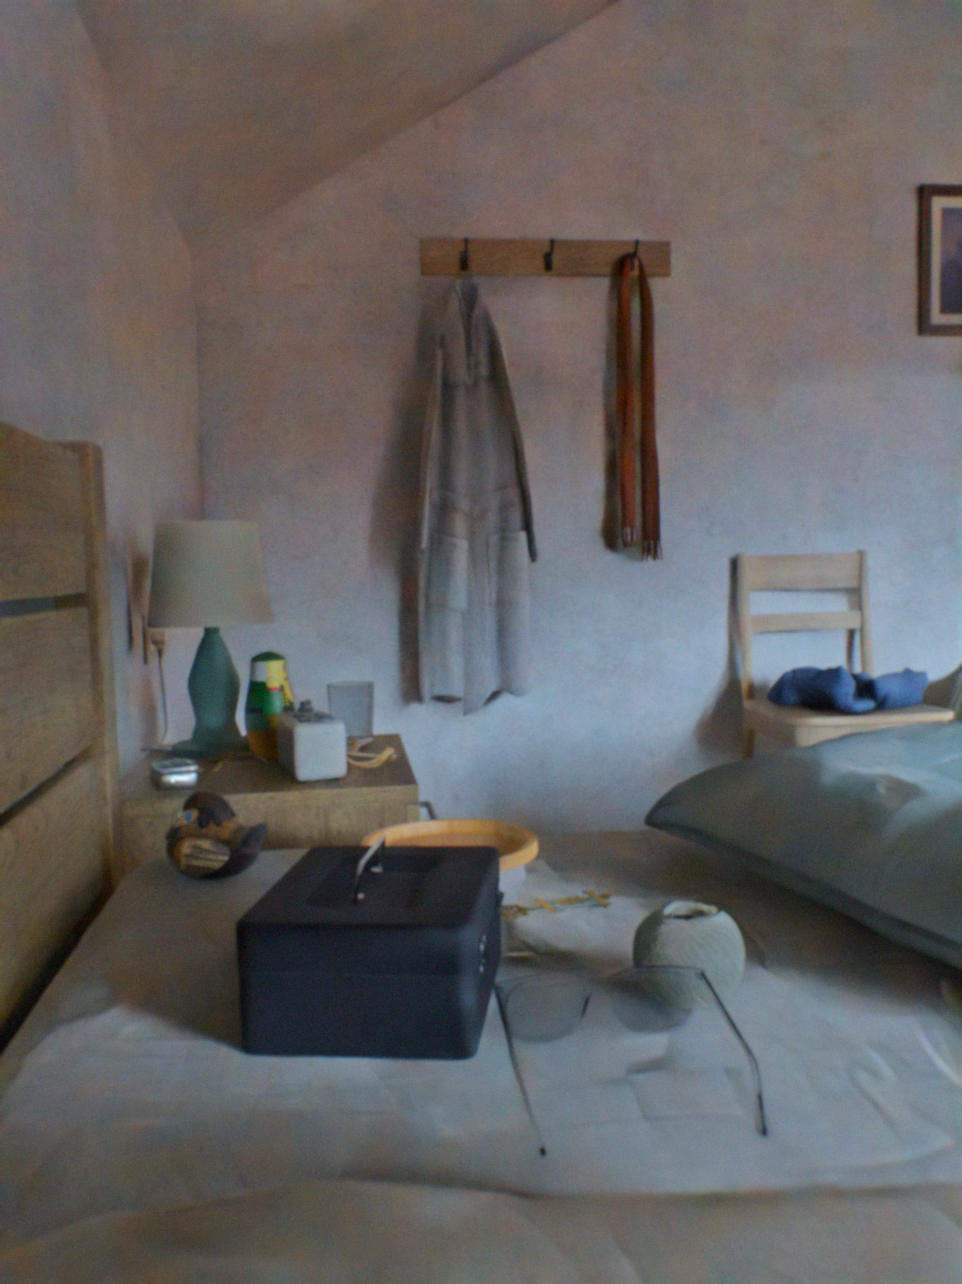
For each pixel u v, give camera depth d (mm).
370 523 2783
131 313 1816
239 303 2703
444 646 2698
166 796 1348
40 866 980
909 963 839
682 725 2928
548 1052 706
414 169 2735
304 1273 292
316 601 2779
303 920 704
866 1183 548
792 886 954
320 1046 701
